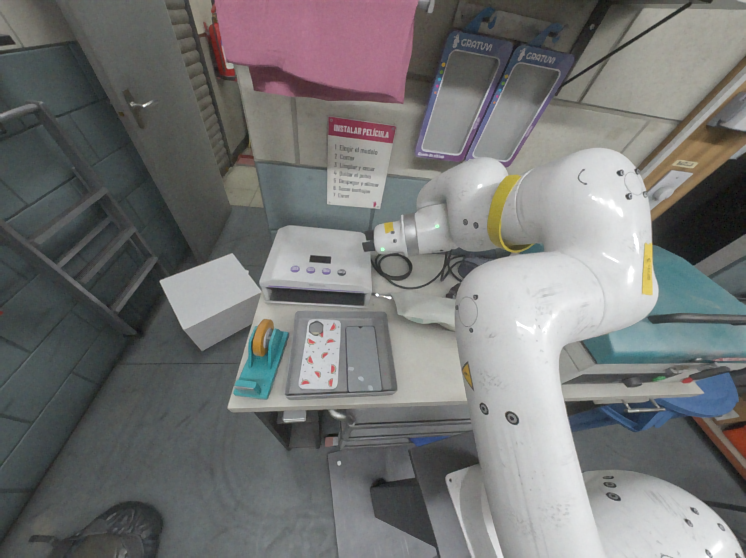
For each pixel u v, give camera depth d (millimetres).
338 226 719
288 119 506
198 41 2073
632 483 198
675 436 1478
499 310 165
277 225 702
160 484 1029
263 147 543
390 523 804
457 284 694
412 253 435
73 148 975
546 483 143
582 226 195
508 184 252
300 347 536
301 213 677
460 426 988
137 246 1359
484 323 171
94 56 953
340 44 296
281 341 524
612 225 185
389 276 716
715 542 165
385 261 765
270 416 711
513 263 180
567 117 536
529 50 406
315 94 352
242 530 975
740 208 987
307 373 489
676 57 469
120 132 1269
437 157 540
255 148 544
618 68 476
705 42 455
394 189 641
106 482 1010
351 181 613
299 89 347
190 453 1108
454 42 393
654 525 169
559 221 208
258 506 1026
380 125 522
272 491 1063
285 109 492
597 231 189
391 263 763
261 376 471
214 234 1969
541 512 145
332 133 528
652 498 185
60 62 985
